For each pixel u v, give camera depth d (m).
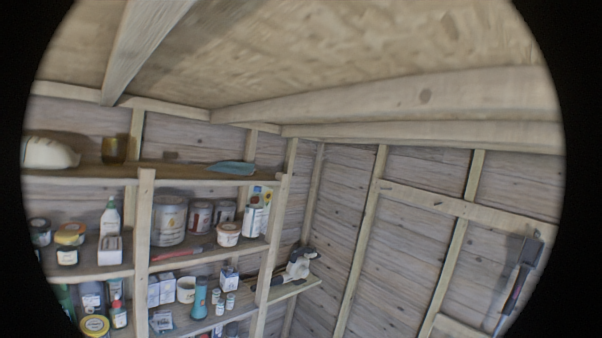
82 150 0.747
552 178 0.728
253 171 1.033
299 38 0.318
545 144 0.502
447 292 0.981
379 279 1.229
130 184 0.604
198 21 0.291
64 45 0.358
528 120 0.536
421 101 0.382
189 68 0.485
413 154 1.149
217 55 0.404
